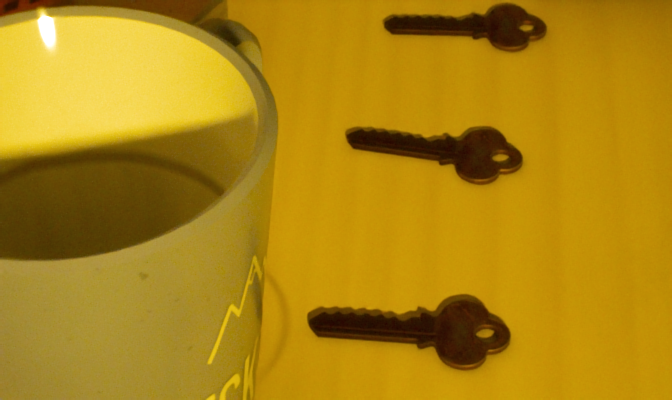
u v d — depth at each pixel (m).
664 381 0.415
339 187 0.472
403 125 0.493
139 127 0.357
